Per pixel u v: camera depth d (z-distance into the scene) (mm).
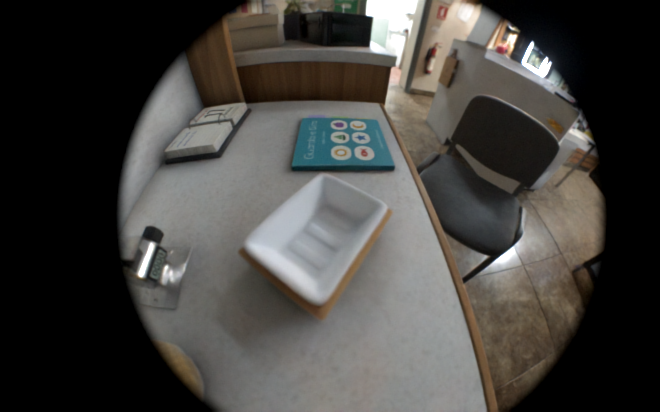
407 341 149
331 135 313
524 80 832
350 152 288
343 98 465
